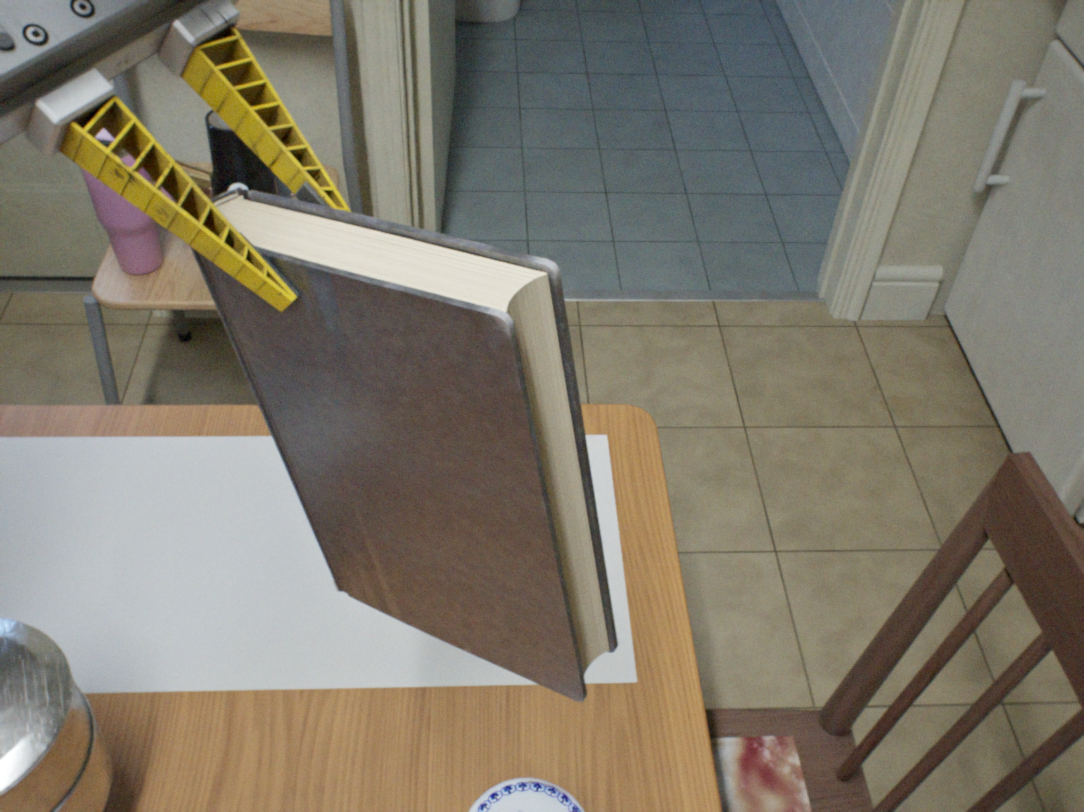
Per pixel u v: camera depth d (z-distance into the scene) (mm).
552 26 3241
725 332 2265
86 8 370
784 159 2764
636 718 797
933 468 2013
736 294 2354
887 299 2278
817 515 1919
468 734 782
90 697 789
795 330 2280
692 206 2593
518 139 2775
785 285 2389
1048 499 798
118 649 818
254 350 457
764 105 2958
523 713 796
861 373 2193
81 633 826
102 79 381
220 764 757
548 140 2778
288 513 919
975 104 1974
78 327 2186
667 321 2283
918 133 1987
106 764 678
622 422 1015
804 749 1103
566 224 2517
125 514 910
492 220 2515
